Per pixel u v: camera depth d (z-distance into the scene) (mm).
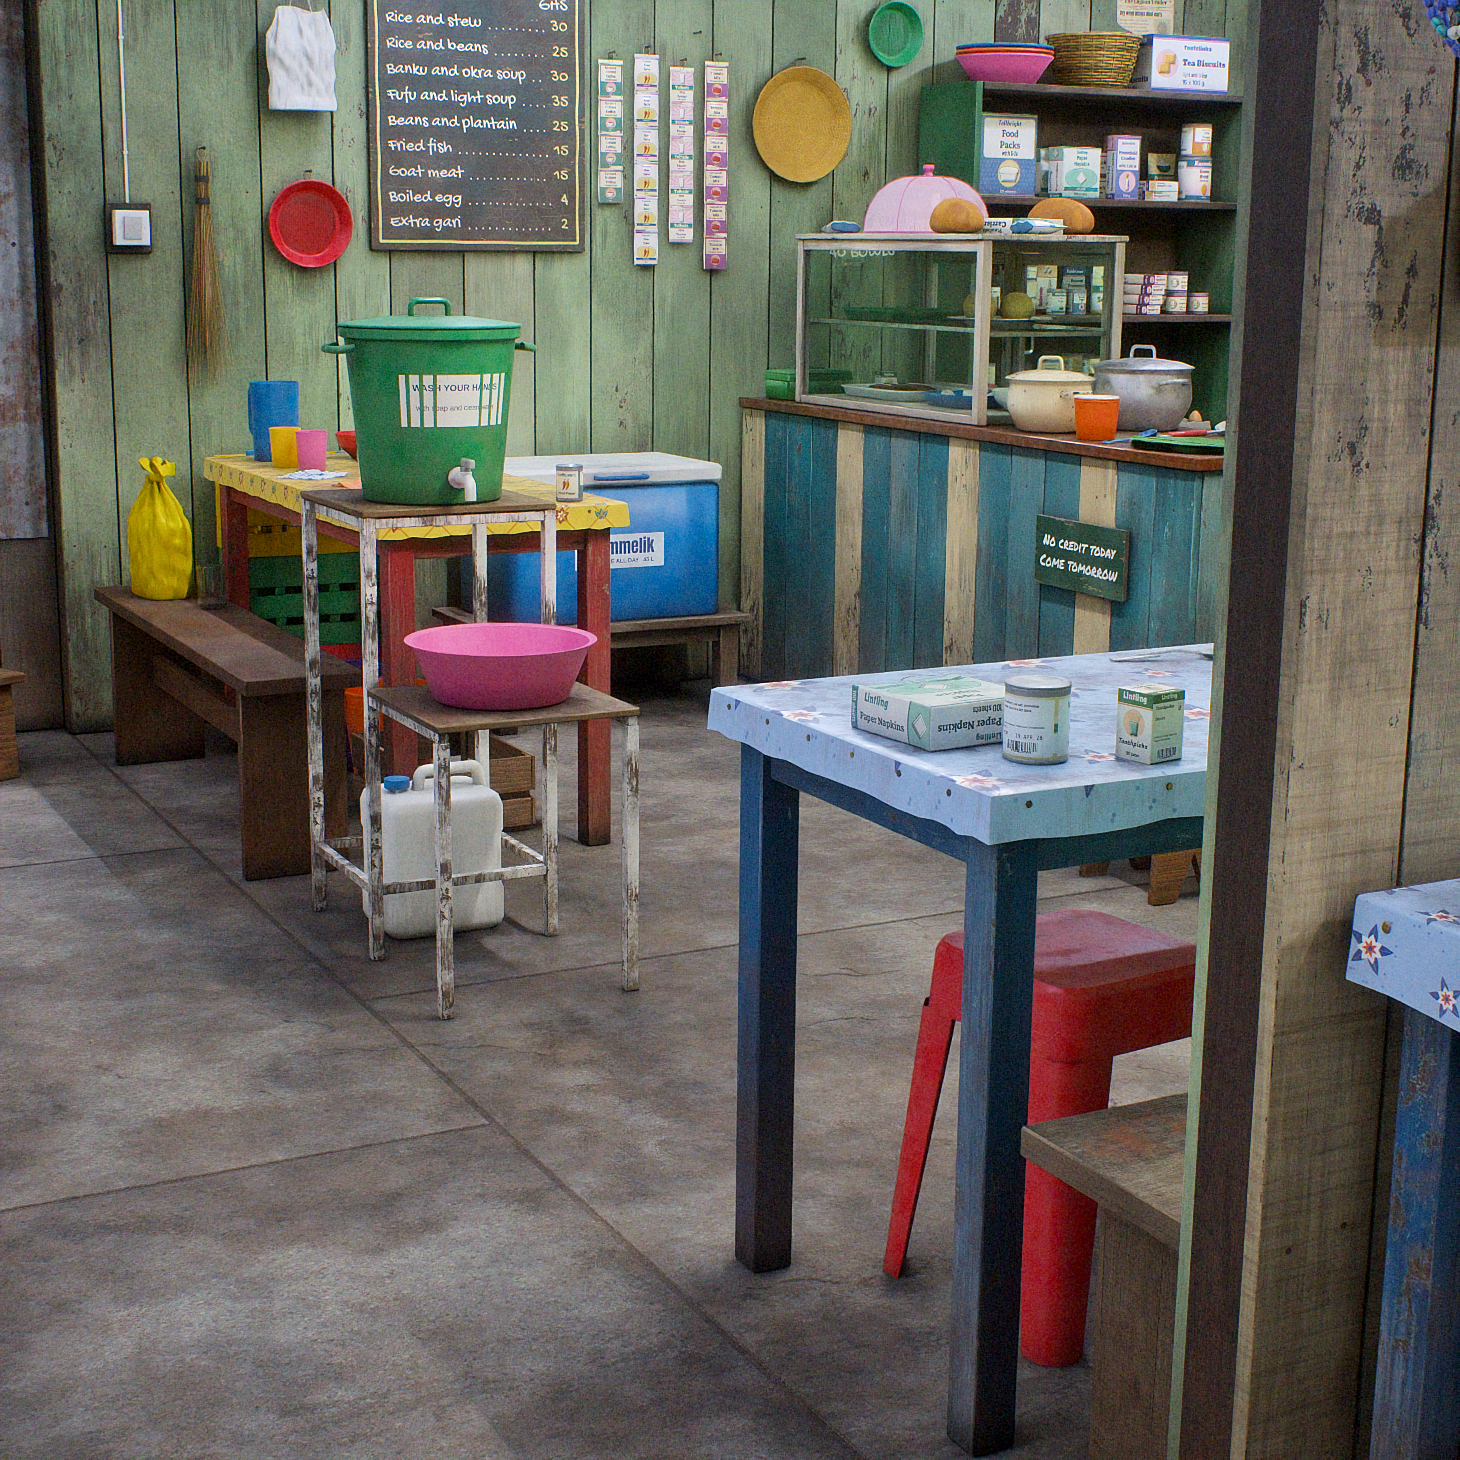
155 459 5410
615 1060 3571
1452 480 1734
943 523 5666
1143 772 2309
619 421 6430
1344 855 1753
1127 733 2361
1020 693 2327
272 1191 3062
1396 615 1731
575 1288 2788
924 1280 2819
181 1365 2582
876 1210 3023
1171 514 4863
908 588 5838
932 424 5644
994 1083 2316
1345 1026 1788
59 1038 3637
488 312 6184
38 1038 3636
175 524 5320
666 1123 3317
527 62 6080
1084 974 2626
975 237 5471
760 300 6567
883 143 6659
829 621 6218
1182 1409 1896
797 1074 3520
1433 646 1758
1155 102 6877
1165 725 2345
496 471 4034
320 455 5255
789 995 2773
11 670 5362
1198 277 7100
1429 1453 1784
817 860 4751
